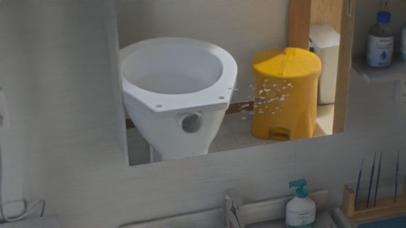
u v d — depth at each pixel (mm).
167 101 1795
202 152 1896
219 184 2126
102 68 1851
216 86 1812
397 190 2327
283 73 1847
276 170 2158
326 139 2153
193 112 1830
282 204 2202
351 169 2234
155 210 2109
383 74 1943
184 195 2111
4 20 1727
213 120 1858
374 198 2318
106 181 2016
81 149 1947
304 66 1854
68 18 1765
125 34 1681
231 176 2124
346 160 2212
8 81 1801
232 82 1819
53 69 1817
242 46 1778
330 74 1887
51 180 1968
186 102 1811
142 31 1689
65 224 2048
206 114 1843
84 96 1875
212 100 1829
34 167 1935
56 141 1916
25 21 1741
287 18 1775
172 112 1814
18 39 1757
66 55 1809
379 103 2142
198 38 1736
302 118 1930
